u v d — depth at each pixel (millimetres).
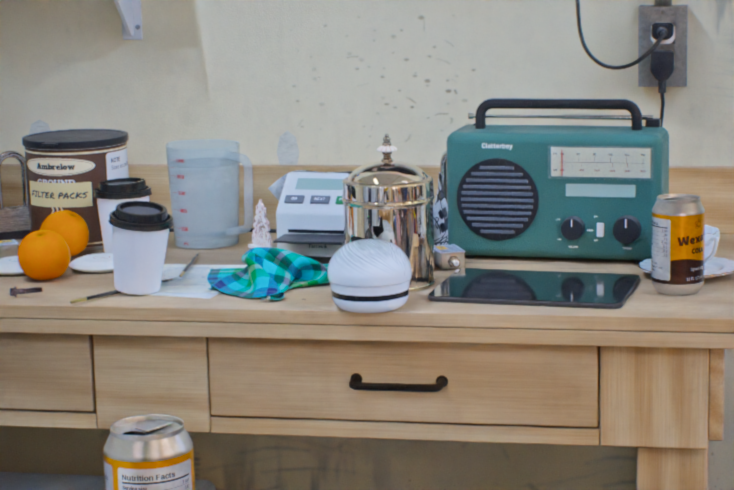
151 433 1276
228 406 2256
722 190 2572
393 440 2776
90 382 2286
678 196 2221
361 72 2670
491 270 2336
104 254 2470
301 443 2806
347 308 2136
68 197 2564
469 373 2186
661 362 2139
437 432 2213
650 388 2148
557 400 2172
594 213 2382
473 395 2191
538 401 2176
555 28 2601
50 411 2312
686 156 2601
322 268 2304
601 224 2379
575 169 2377
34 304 2241
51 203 2571
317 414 2235
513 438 2195
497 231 2419
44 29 2752
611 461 2714
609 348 2148
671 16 2520
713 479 2689
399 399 2210
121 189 2485
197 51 2712
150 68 2732
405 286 2143
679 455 2197
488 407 2190
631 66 2457
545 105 2420
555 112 2625
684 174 2578
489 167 2404
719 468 2684
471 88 2642
